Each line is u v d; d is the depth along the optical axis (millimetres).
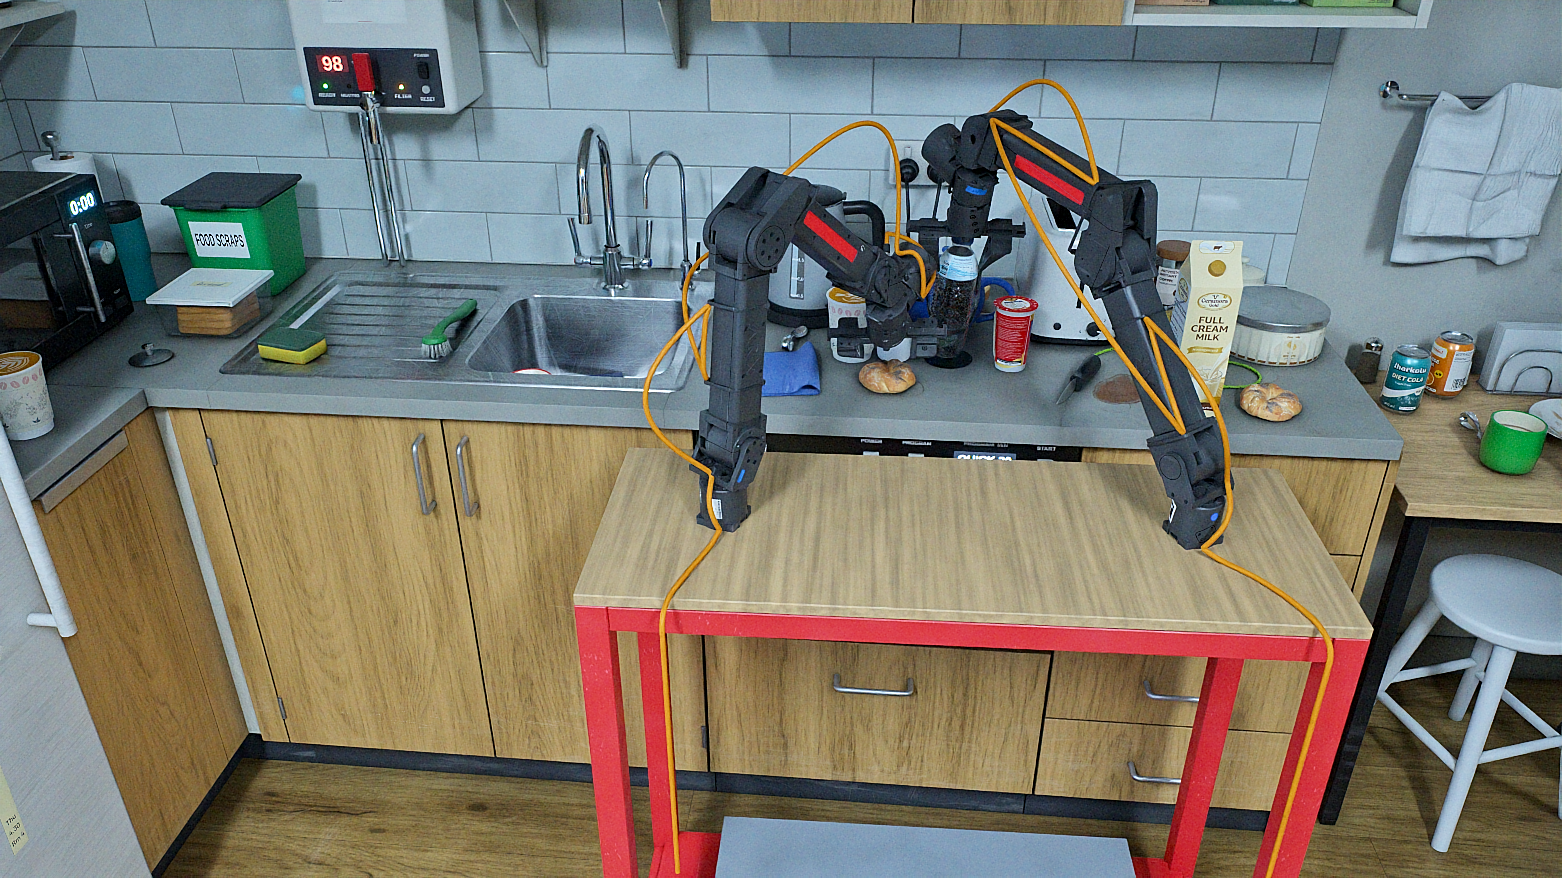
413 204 2322
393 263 2361
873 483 1584
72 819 1731
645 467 1625
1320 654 1327
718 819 2244
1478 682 2385
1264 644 1327
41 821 1666
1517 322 2143
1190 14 1736
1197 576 1391
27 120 2319
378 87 2036
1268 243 2185
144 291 2190
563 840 2201
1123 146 2127
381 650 2123
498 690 2141
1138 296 1416
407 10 1970
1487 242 2114
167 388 1868
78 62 2252
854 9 1763
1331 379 1869
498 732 2192
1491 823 2222
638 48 2131
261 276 2093
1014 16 1745
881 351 1933
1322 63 2026
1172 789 2090
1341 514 1789
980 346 1989
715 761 2171
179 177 2345
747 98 2154
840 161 2193
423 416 1842
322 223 2362
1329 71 2029
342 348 2009
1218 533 1403
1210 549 1441
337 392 1852
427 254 2371
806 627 1366
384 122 2247
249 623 2124
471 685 2142
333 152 2286
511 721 2175
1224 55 2034
